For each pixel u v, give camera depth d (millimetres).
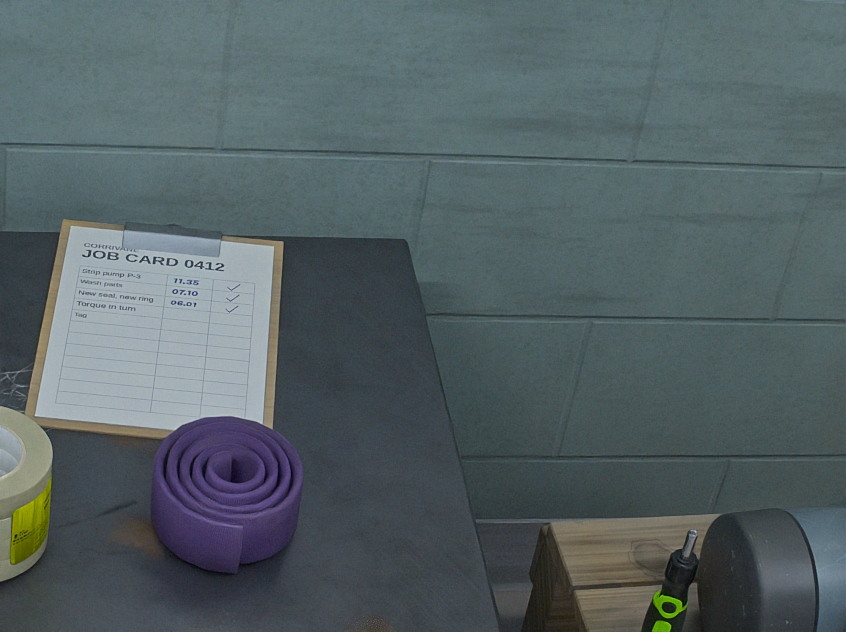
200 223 2280
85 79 2138
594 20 2184
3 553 1756
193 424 1879
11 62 2111
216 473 1831
